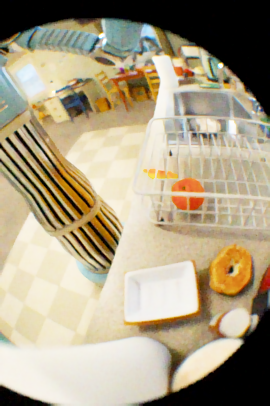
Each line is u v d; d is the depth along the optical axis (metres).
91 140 2.665
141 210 0.405
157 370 0.093
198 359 0.094
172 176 0.418
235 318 0.127
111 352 0.100
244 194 0.302
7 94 0.374
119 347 0.124
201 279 0.261
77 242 0.819
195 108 0.780
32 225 2.020
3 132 0.435
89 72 2.977
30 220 2.092
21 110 0.435
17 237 2.009
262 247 0.223
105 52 0.278
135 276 0.280
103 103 3.144
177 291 0.249
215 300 0.225
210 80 0.726
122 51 0.245
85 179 0.757
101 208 0.810
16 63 2.927
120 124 2.645
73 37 0.263
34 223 2.025
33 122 0.489
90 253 0.904
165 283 0.269
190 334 0.210
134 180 0.299
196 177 0.390
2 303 1.514
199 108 0.766
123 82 2.995
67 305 1.272
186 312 0.202
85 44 0.278
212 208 0.327
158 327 0.244
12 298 1.508
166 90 0.805
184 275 0.255
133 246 0.362
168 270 0.259
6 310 1.443
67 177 0.639
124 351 0.112
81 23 0.086
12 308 1.434
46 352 0.067
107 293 0.323
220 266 0.234
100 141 2.531
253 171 0.315
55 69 3.044
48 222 0.713
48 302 1.348
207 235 0.302
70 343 1.057
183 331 0.220
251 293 0.192
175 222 0.351
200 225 0.297
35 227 1.975
